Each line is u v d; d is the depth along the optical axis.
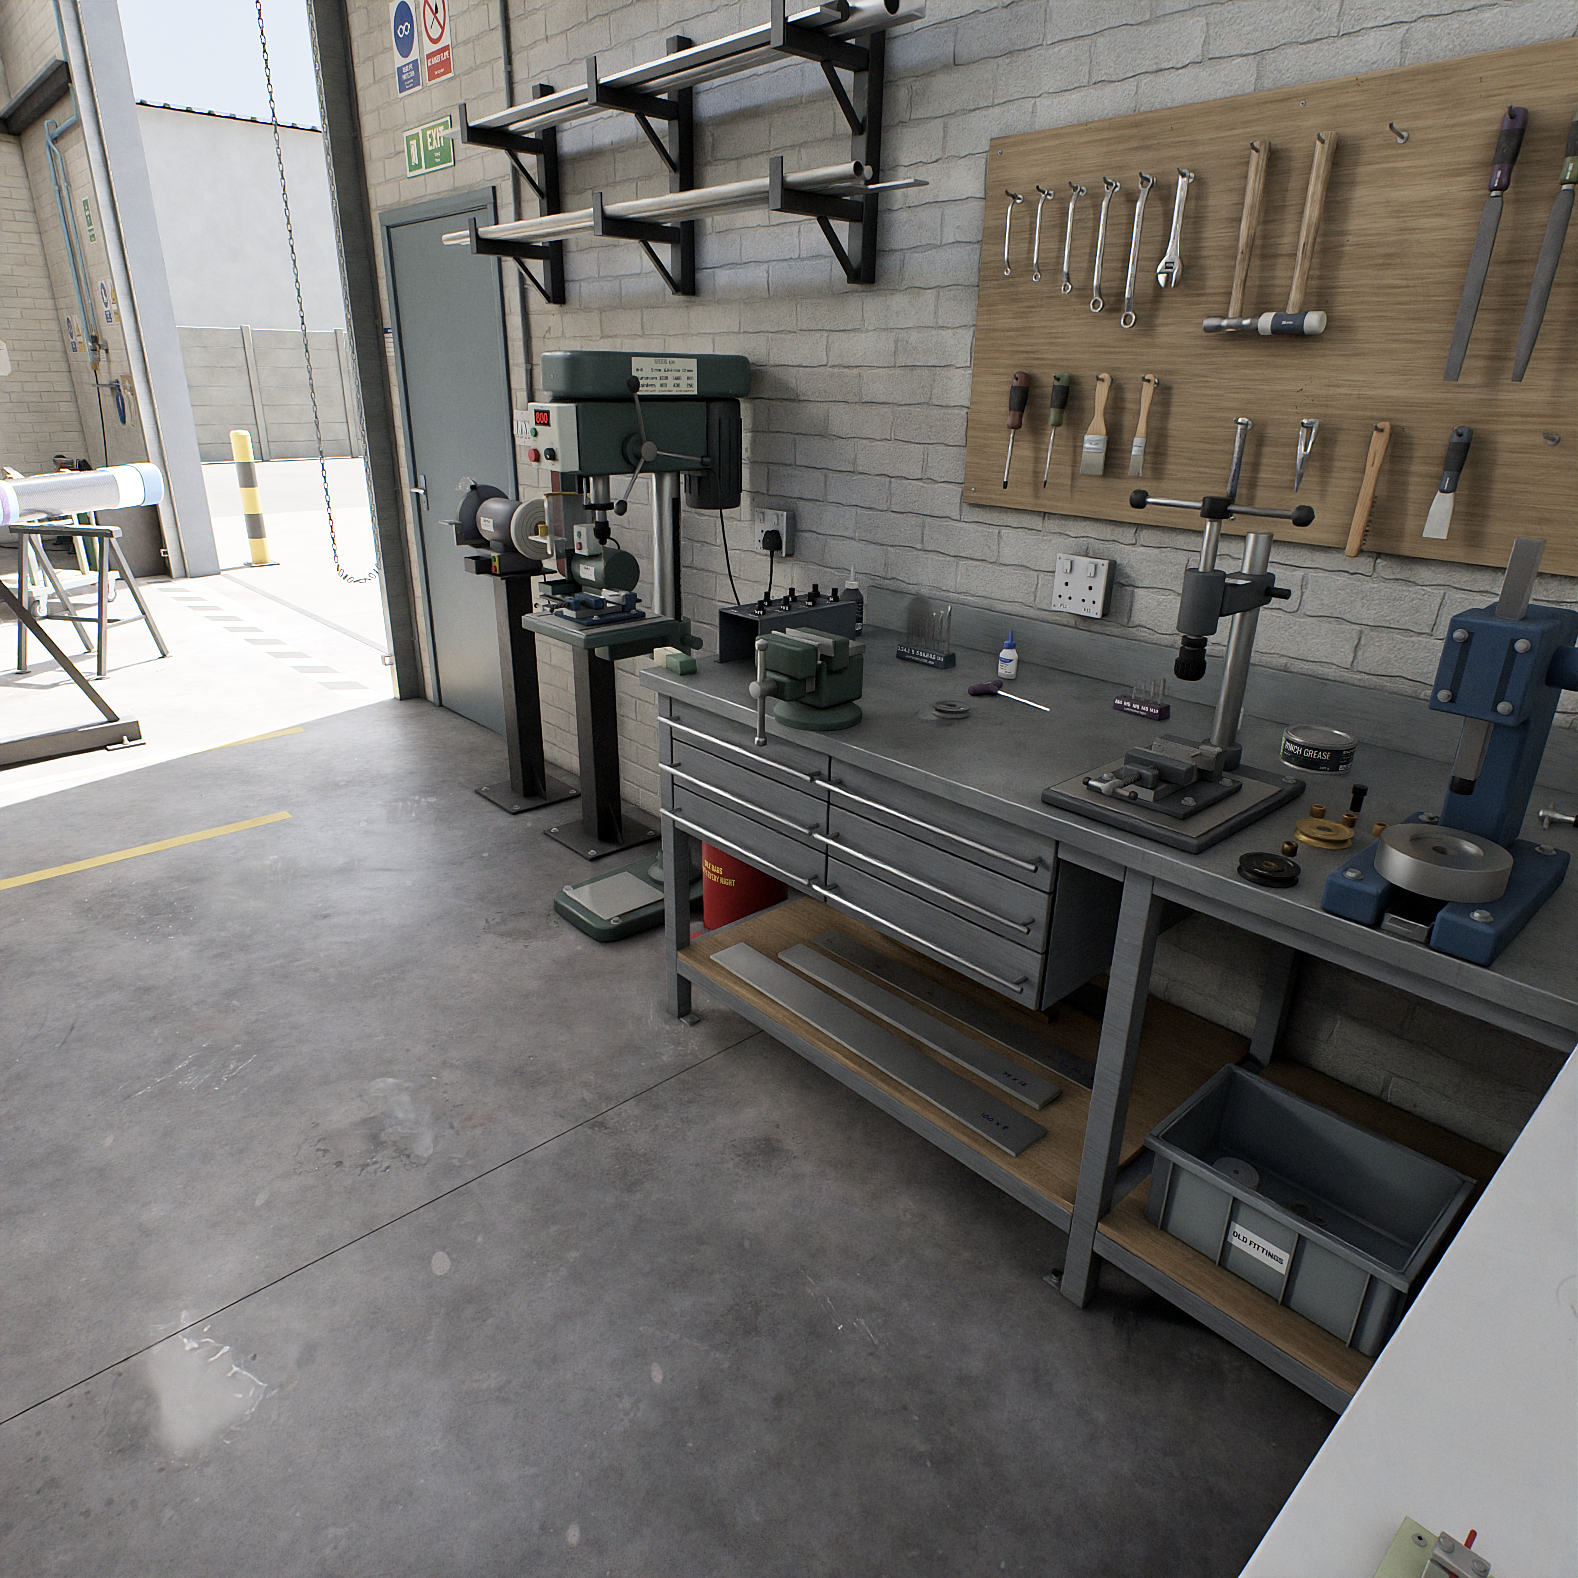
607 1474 1.528
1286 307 1.822
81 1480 1.506
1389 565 1.817
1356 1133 1.711
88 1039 2.493
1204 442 1.985
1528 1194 0.846
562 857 3.466
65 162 7.721
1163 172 1.921
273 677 5.418
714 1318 1.784
